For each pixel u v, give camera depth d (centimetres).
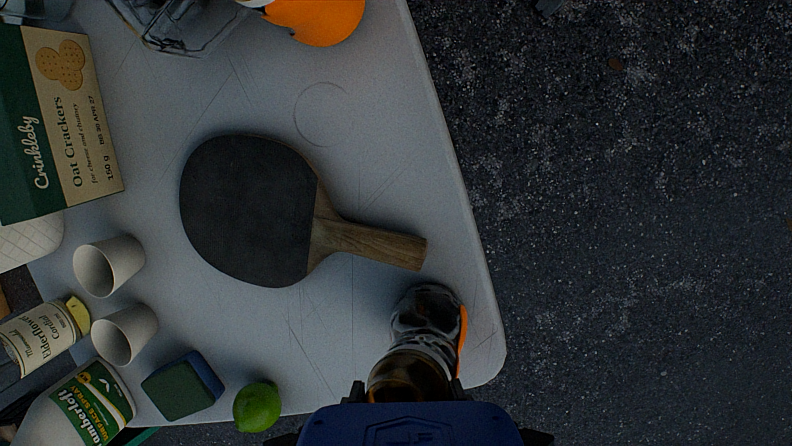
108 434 48.9
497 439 16.6
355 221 40.5
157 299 48.2
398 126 37.1
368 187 39.3
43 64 34.7
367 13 34.8
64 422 43.8
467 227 38.6
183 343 49.3
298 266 41.4
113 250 41.7
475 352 42.1
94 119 40.8
